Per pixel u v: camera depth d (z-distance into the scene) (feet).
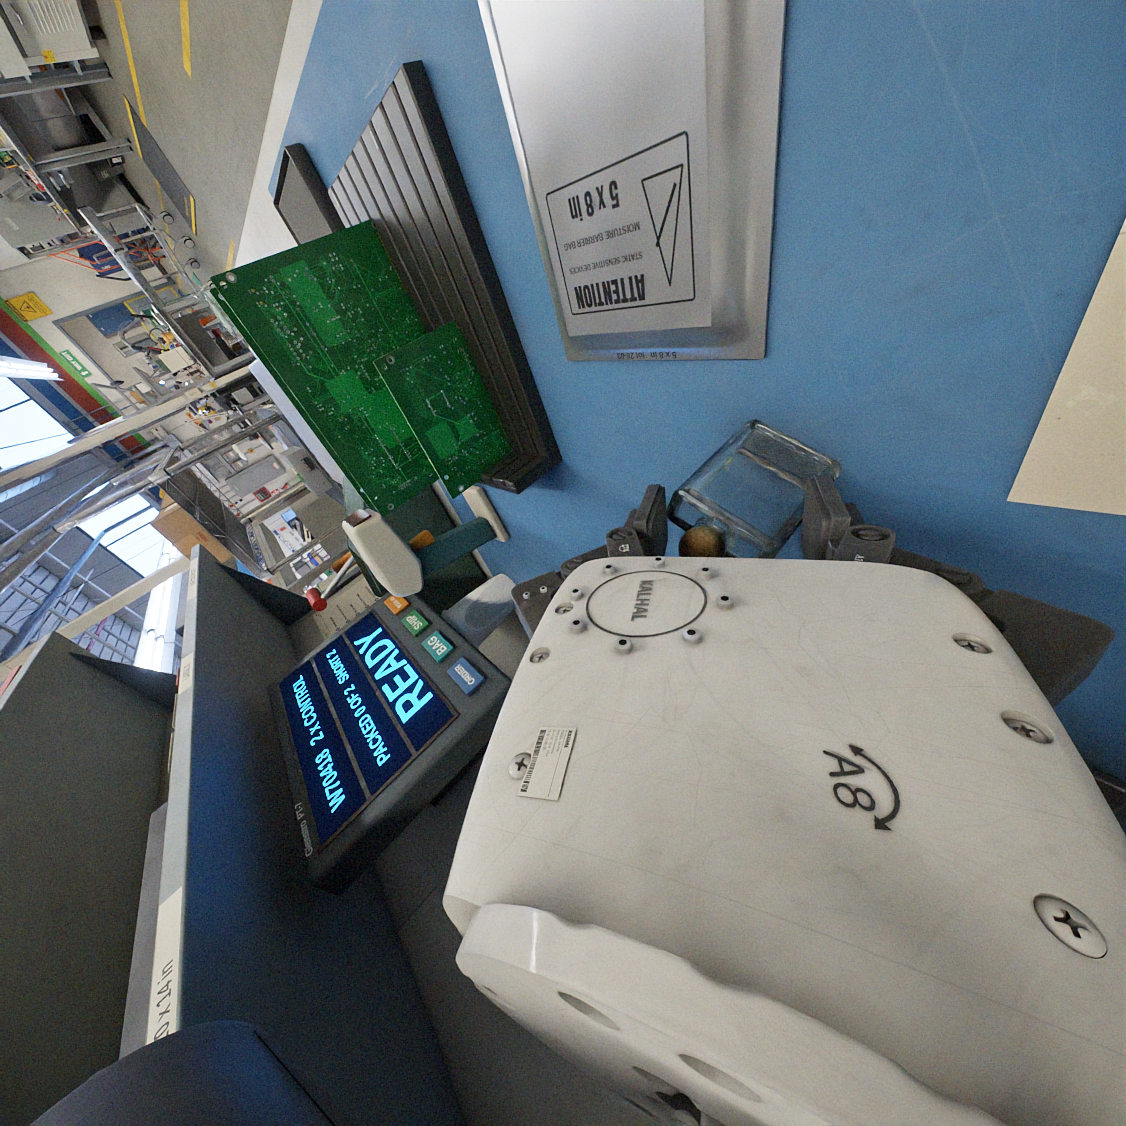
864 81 0.371
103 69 10.243
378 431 1.152
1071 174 0.327
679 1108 0.176
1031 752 0.185
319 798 1.337
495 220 0.776
